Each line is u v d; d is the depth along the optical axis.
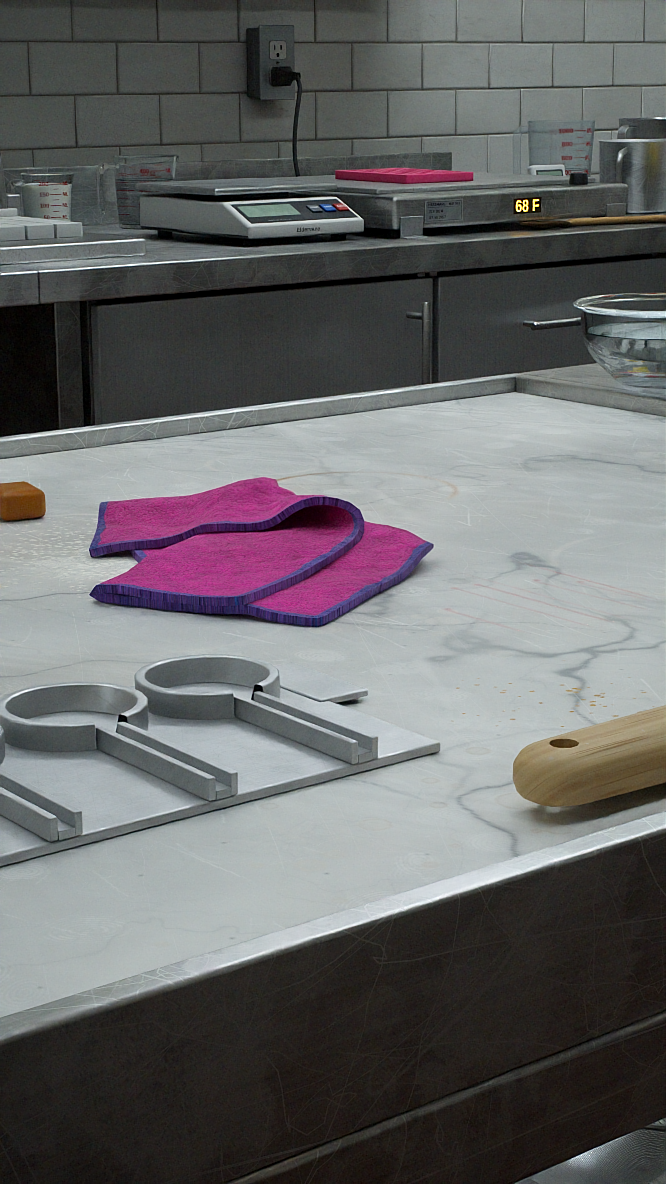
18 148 3.140
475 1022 0.600
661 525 1.113
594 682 0.828
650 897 0.637
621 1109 0.647
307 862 0.642
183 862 0.643
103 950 0.579
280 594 0.948
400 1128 0.589
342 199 2.959
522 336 2.971
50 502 1.186
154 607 0.946
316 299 2.734
